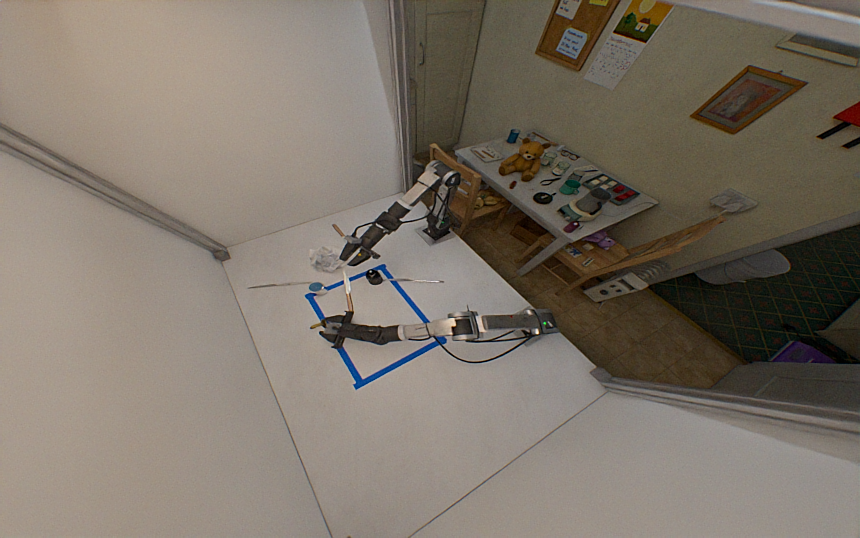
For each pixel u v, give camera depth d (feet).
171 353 1.731
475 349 2.760
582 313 5.905
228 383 2.019
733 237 4.213
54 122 1.659
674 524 1.159
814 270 6.802
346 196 3.599
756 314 6.028
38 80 1.481
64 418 1.065
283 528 1.632
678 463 1.437
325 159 2.882
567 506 1.526
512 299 3.107
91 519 0.955
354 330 2.281
